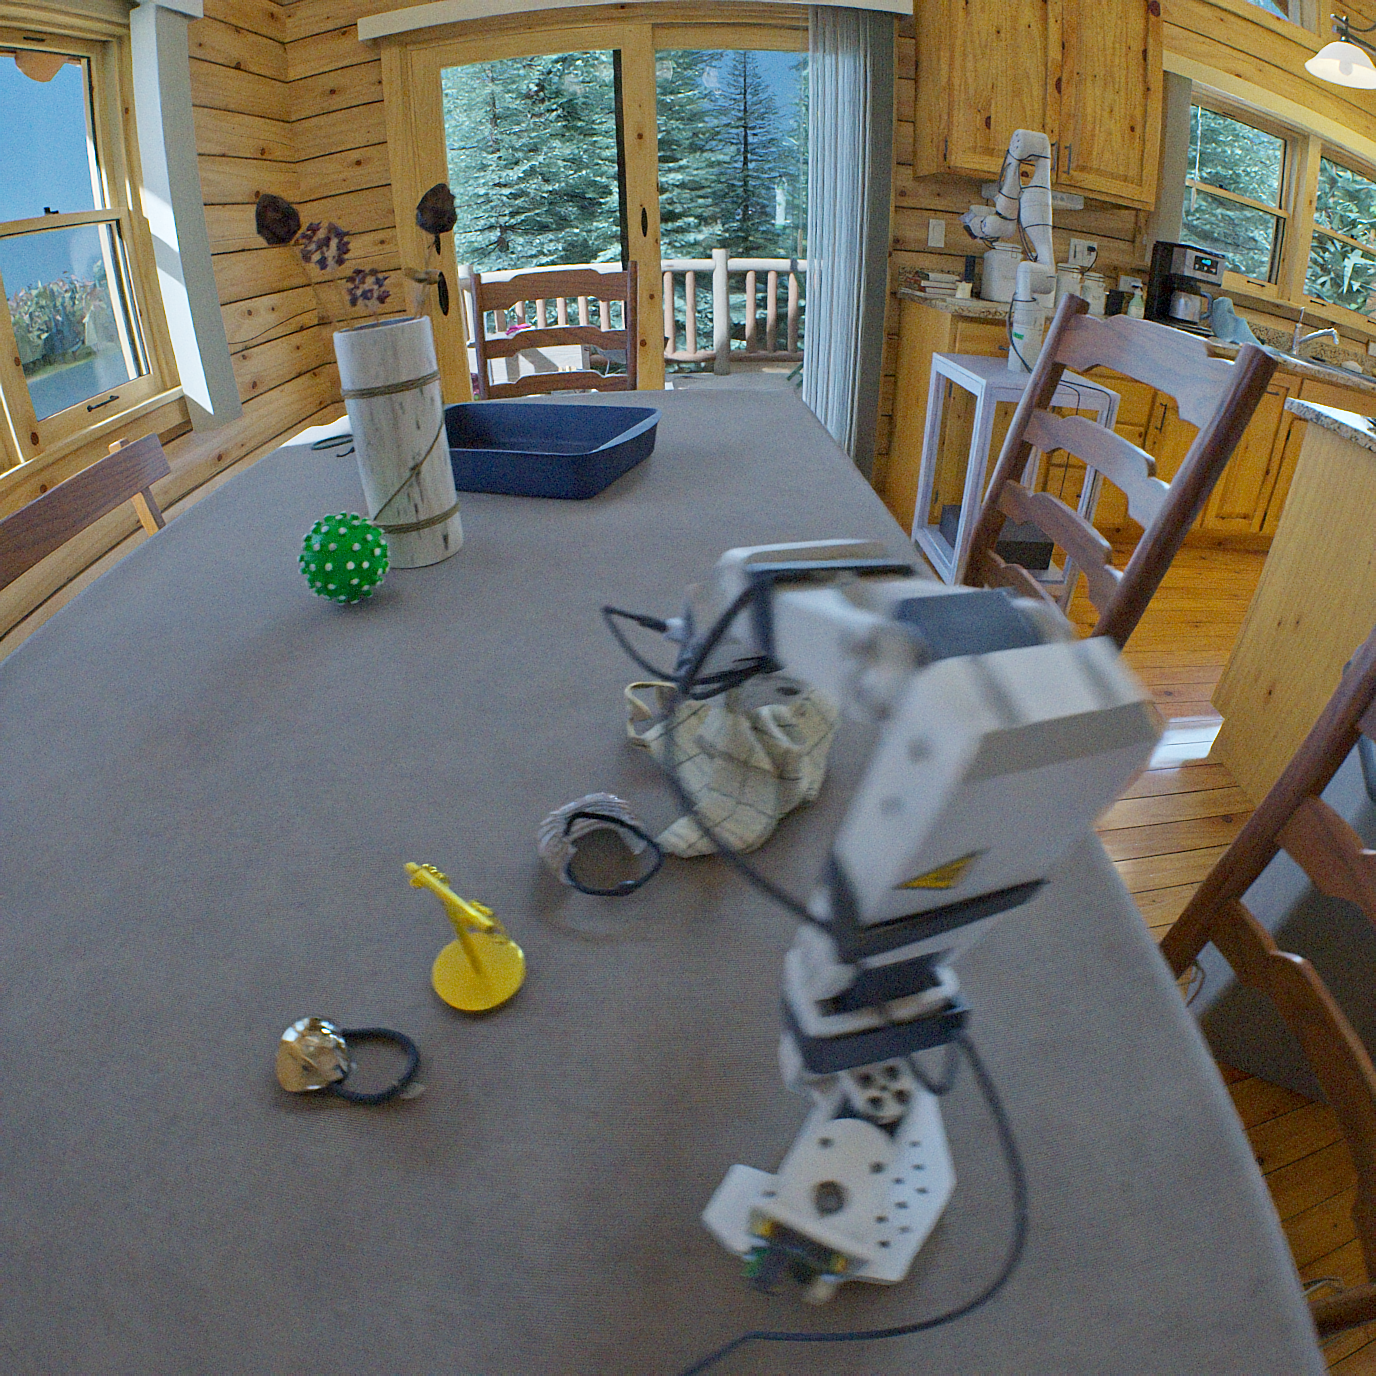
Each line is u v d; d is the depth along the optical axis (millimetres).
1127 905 353
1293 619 1255
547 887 399
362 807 452
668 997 338
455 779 476
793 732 433
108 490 1128
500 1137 274
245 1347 176
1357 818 629
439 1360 188
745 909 383
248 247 1990
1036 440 971
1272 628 1327
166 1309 180
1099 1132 256
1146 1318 179
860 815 157
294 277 2316
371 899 388
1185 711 1705
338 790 466
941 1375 179
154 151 1279
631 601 682
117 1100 261
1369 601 1023
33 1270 171
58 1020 291
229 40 1522
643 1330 204
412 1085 292
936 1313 201
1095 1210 226
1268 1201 198
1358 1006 685
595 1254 231
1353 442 1014
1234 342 2228
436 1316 204
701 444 1126
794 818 441
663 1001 336
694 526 833
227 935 358
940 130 1950
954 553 2019
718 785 444
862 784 464
